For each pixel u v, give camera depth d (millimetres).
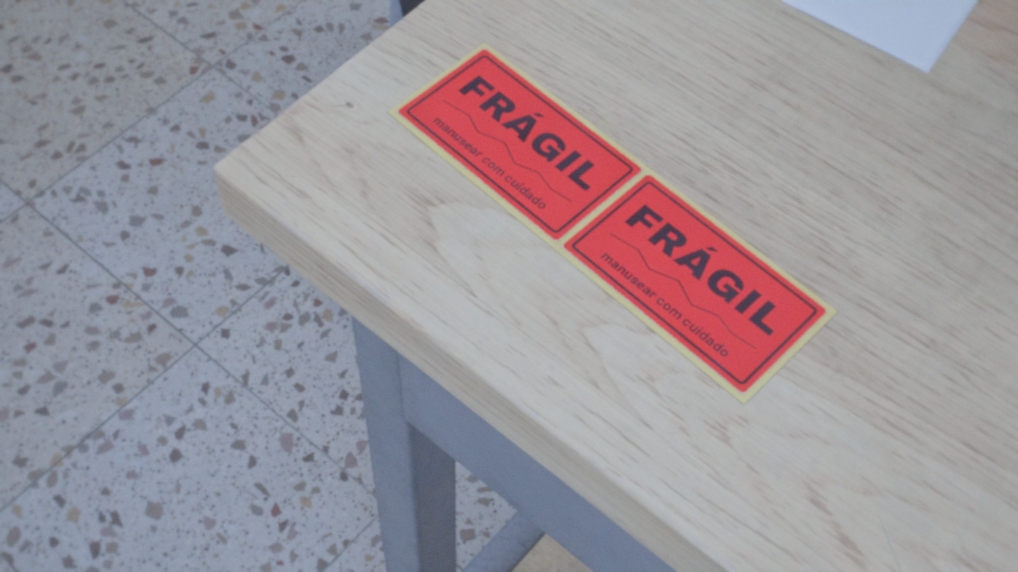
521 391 504
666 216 551
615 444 494
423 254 536
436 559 938
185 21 1747
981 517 485
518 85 587
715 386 509
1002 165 577
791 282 537
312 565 1345
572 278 534
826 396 509
